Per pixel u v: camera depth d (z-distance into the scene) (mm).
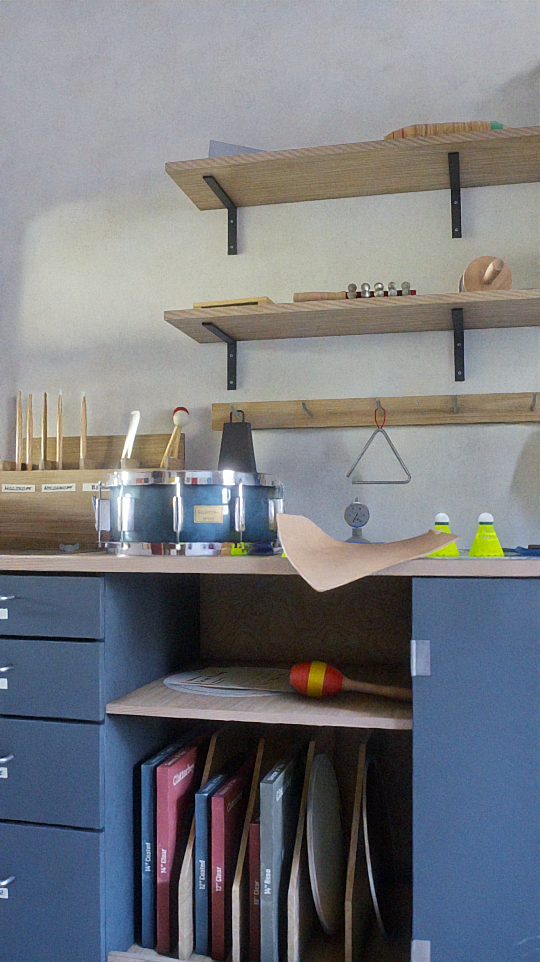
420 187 2093
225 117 2255
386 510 2102
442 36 2129
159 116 2301
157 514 1630
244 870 1657
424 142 1855
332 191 2122
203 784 1785
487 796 1419
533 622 1417
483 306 1854
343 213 2166
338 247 2164
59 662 1616
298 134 2205
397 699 1632
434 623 1455
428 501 2079
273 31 2237
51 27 2396
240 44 2257
